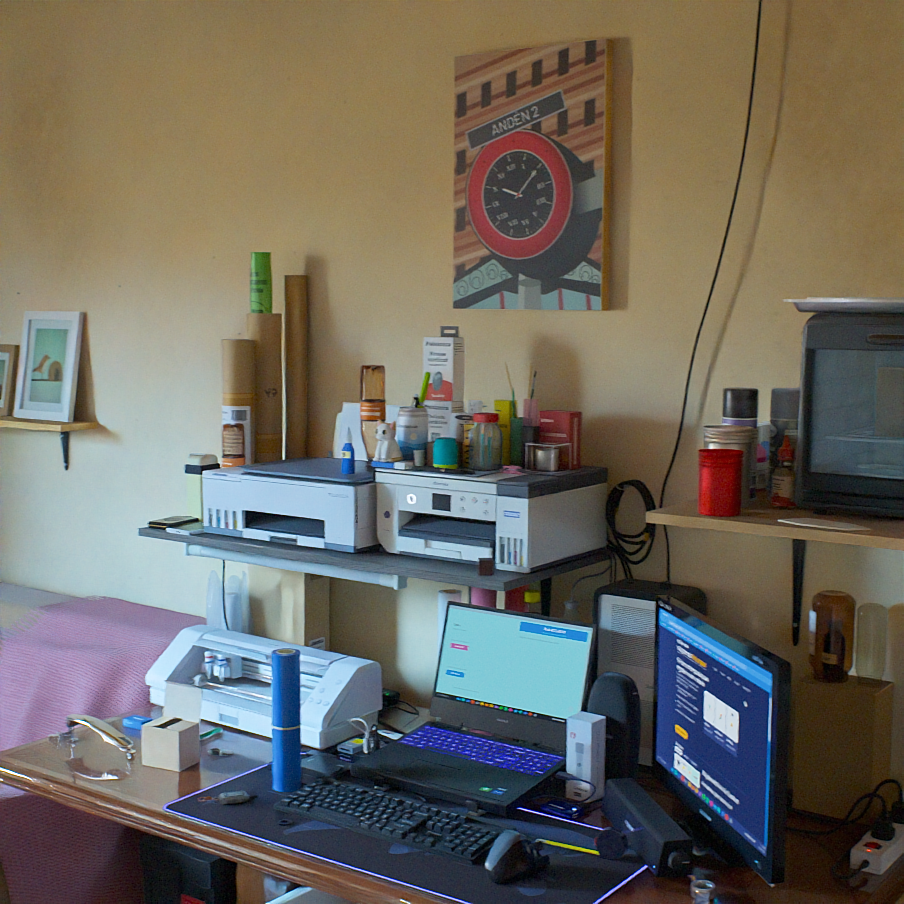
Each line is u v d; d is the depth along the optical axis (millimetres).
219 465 3255
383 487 2820
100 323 3798
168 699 2829
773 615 2713
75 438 3904
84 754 2843
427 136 3100
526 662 2764
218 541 2994
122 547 3825
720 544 2766
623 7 2789
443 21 3048
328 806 2499
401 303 3184
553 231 2892
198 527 3096
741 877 2255
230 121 3449
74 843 3047
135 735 2970
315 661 2994
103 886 3150
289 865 2322
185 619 3551
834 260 2580
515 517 2631
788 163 2615
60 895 3058
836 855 2348
